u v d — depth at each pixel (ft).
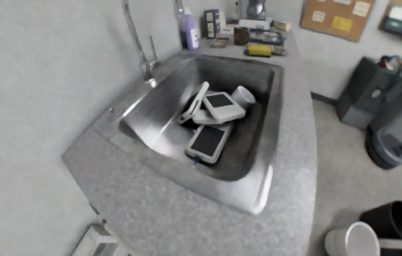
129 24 1.038
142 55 1.319
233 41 2.371
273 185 0.682
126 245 0.792
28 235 0.623
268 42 2.153
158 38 1.722
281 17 3.812
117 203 0.688
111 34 1.114
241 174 1.297
